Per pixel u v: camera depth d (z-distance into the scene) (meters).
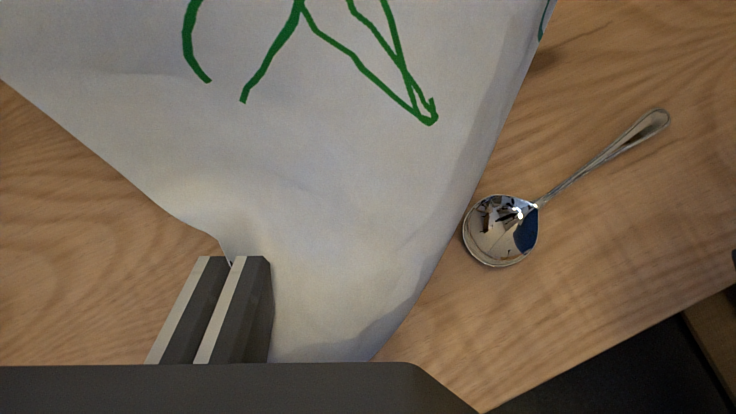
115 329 0.374
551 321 0.381
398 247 0.184
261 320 0.163
